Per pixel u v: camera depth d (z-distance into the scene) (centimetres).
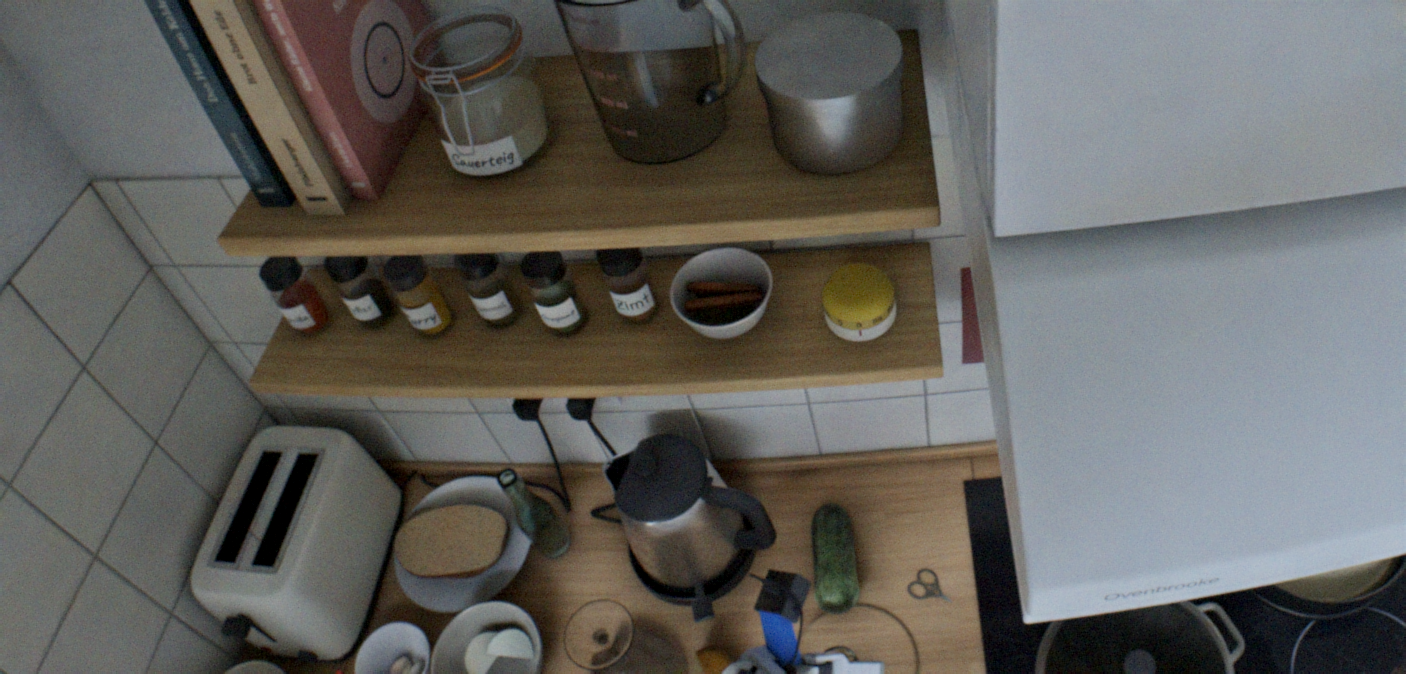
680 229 59.4
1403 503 40.6
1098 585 39.3
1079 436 42.8
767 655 72.0
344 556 91.6
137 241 86.1
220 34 50.9
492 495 109.5
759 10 76.4
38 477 66.5
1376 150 46.8
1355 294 46.1
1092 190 46.3
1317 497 41.0
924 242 92.4
